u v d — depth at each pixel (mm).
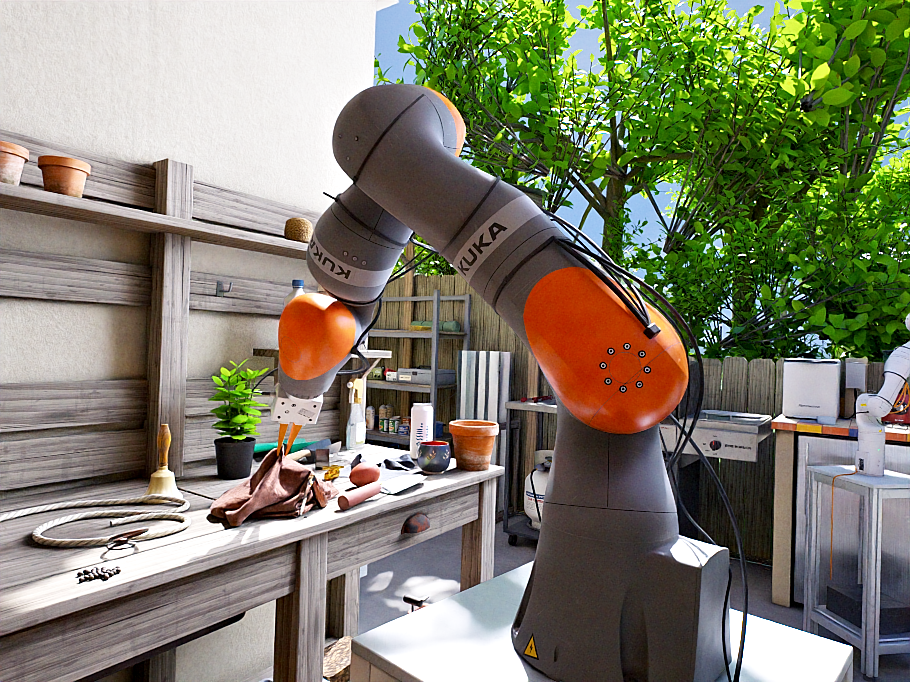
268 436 1749
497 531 3913
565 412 790
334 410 1963
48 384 1278
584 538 695
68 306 1326
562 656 676
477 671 688
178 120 1527
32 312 1270
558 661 677
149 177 1447
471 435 1618
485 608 853
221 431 1621
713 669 674
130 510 1138
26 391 1245
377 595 2871
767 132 5761
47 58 1283
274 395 1115
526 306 705
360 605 2756
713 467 3648
